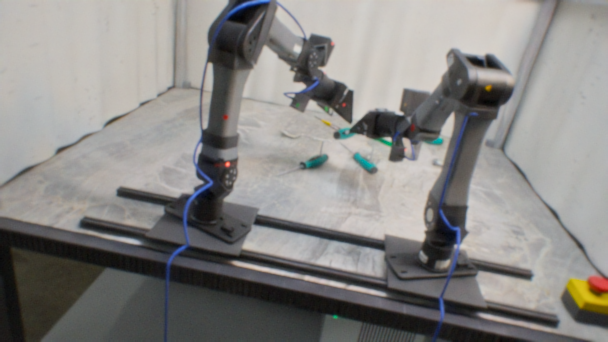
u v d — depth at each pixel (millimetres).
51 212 900
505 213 1229
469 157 788
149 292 1430
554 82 1452
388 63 1713
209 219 881
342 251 936
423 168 1438
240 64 781
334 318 1242
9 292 981
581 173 1197
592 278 850
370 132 1109
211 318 1371
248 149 1354
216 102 815
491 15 1595
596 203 1107
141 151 1224
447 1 1594
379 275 880
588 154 1186
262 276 826
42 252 850
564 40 1432
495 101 753
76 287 1708
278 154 1356
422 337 1228
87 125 1268
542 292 915
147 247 850
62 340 1215
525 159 1560
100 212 927
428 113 919
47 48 1035
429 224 854
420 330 809
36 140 1051
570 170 1254
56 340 1212
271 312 1434
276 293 821
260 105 1782
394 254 893
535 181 1423
